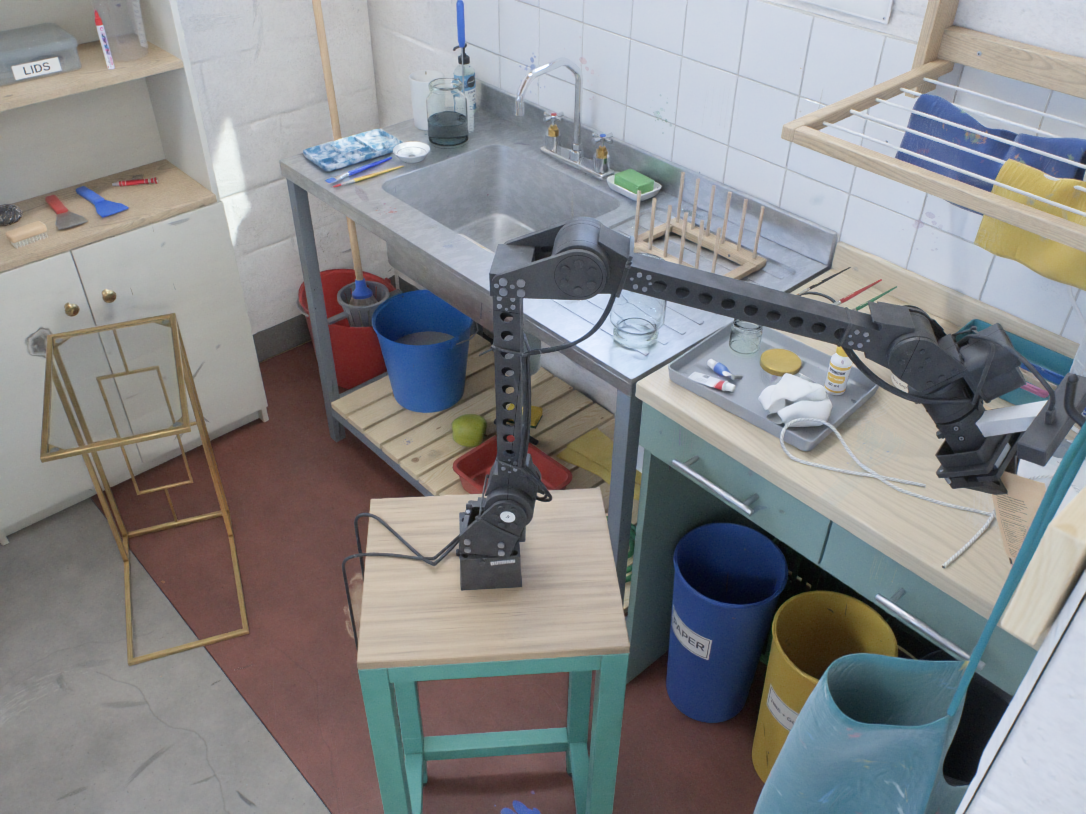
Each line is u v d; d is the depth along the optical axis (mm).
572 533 1483
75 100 2408
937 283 1809
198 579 2468
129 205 2416
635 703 2191
